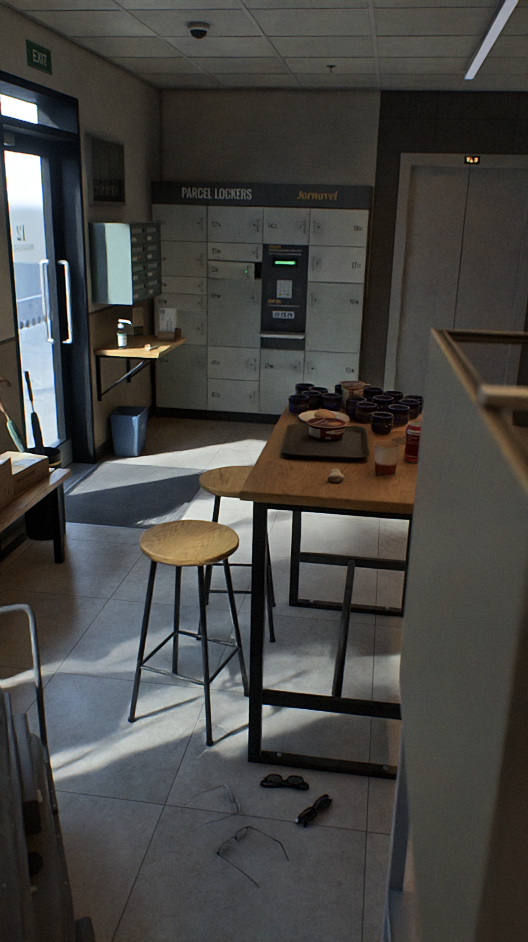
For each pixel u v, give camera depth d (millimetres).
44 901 1671
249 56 4814
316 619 3385
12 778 1848
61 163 4735
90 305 5073
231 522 4413
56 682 2887
